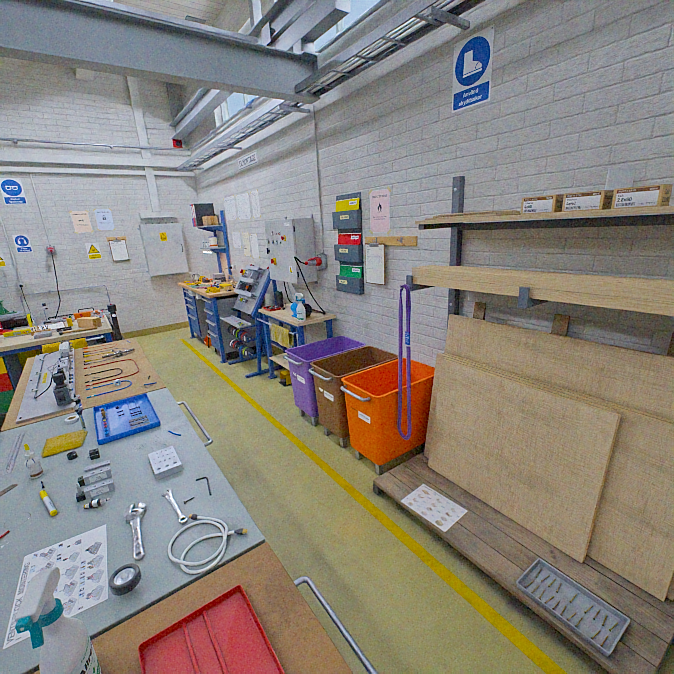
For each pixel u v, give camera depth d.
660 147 1.403
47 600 0.541
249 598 0.765
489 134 1.930
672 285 1.194
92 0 2.117
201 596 0.775
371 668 0.683
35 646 0.519
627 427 1.521
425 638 1.473
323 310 3.448
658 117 1.390
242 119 4.238
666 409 1.462
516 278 1.565
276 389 3.834
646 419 1.467
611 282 1.301
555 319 1.804
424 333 2.618
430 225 2.023
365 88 2.576
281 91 2.632
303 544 1.942
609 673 1.328
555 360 1.790
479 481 2.049
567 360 1.746
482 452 2.020
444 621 1.531
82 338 3.330
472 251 2.161
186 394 3.840
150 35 2.181
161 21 2.145
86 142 5.245
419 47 2.158
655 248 1.479
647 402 1.509
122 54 2.124
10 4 1.831
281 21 2.878
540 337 1.840
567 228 1.724
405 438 2.305
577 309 1.764
